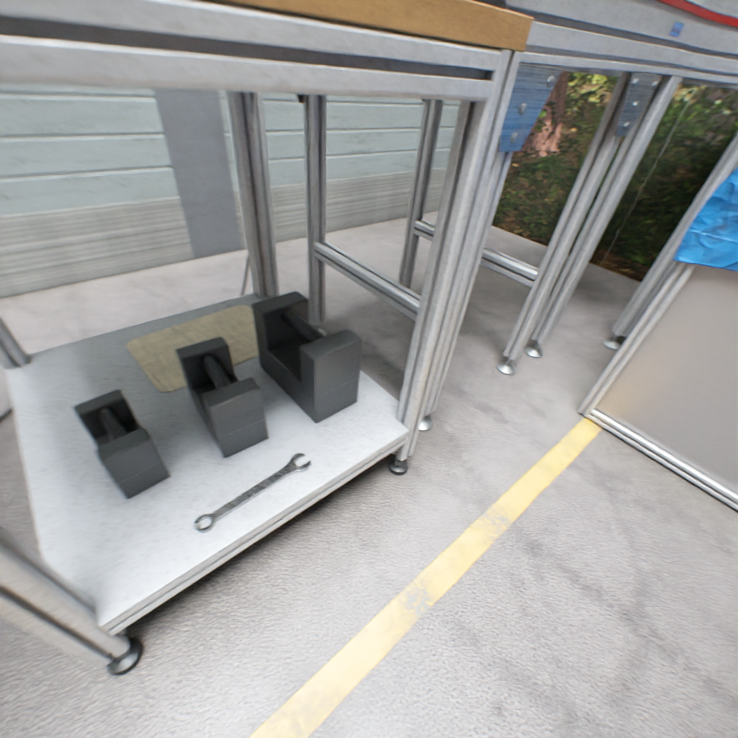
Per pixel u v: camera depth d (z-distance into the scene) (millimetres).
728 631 643
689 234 699
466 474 849
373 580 659
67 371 764
